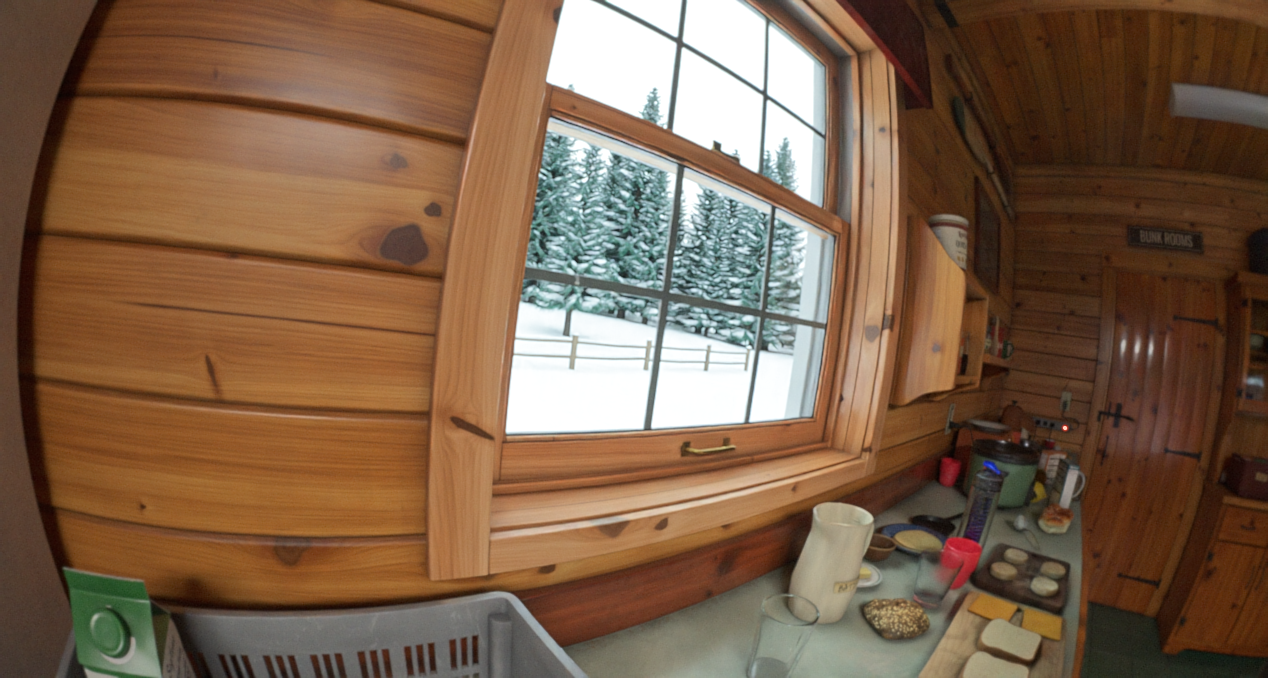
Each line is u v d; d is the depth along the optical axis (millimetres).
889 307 924
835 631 561
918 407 1170
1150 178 1368
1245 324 702
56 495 168
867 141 969
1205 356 1066
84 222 191
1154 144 1161
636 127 628
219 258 284
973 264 1479
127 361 233
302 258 332
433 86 373
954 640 467
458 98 389
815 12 848
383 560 388
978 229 1460
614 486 637
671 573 597
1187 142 924
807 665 485
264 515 318
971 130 1374
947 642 466
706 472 749
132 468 235
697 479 708
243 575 300
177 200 251
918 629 515
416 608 314
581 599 511
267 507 320
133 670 97
